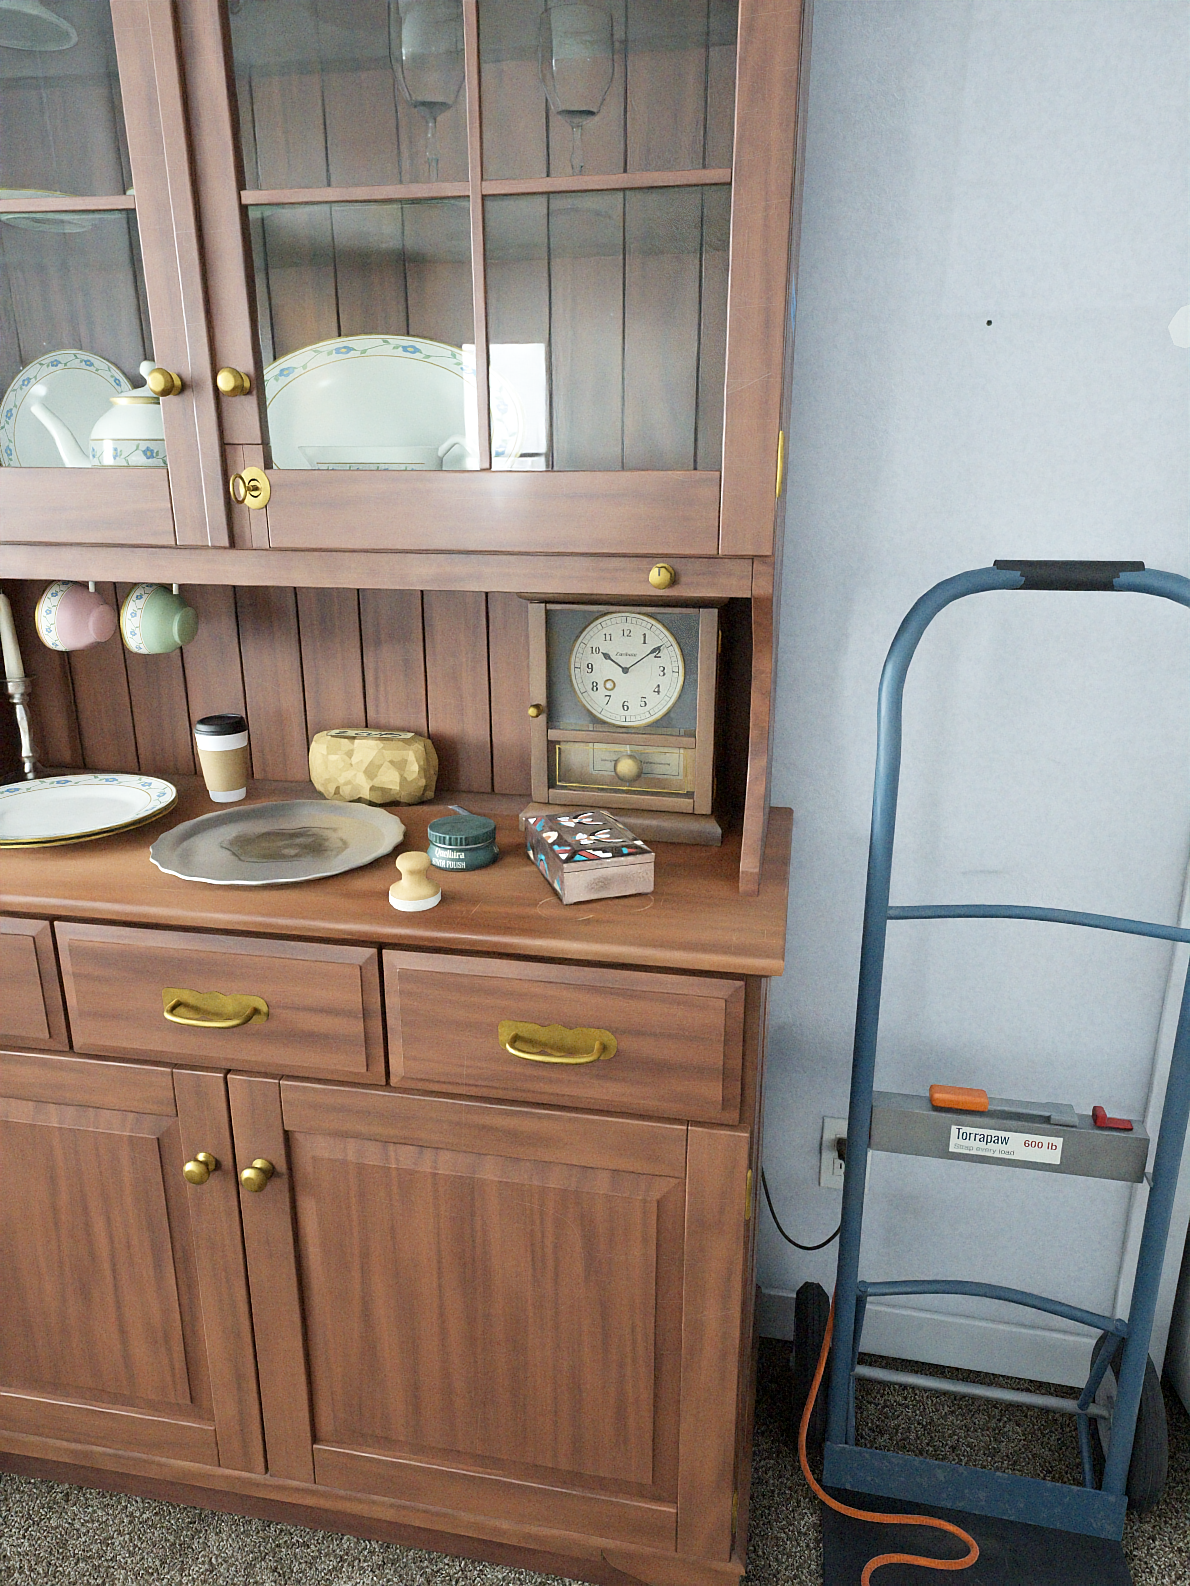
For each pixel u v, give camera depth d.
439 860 1.162
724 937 1.001
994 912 1.177
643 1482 1.186
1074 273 1.167
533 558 1.037
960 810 1.358
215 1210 1.191
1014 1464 1.444
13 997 1.156
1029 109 1.133
